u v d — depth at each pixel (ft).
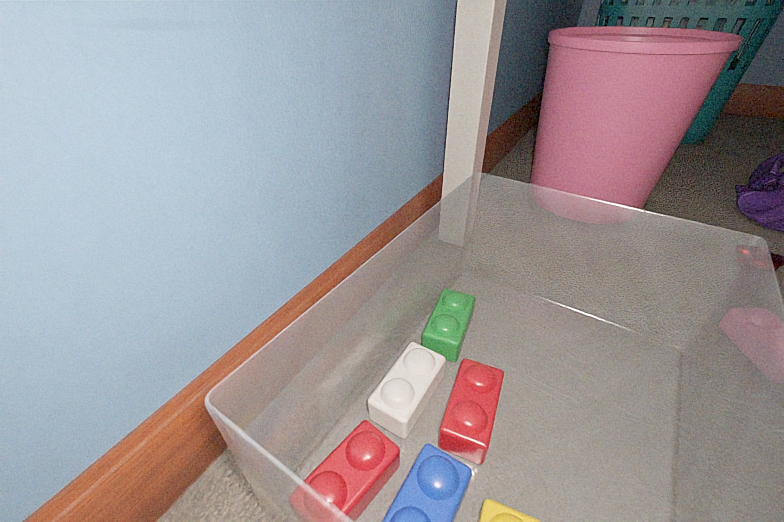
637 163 1.665
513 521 0.726
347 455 0.850
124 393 0.707
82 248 0.573
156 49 0.577
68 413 0.630
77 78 0.506
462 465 0.836
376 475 0.823
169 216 0.677
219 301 0.839
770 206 1.922
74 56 0.496
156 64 0.583
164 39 0.582
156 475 0.799
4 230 0.489
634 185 1.745
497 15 1.213
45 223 0.524
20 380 0.555
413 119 1.370
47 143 0.499
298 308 1.072
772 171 1.917
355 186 1.173
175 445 0.820
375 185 1.278
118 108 0.557
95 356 0.640
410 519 0.728
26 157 0.485
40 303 0.548
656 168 1.713
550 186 1.927
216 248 0.788
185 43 0.611
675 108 1.509
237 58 0.698
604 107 1.560
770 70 3.240
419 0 1.164
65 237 0.549
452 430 0.902
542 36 2.663
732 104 3.458
